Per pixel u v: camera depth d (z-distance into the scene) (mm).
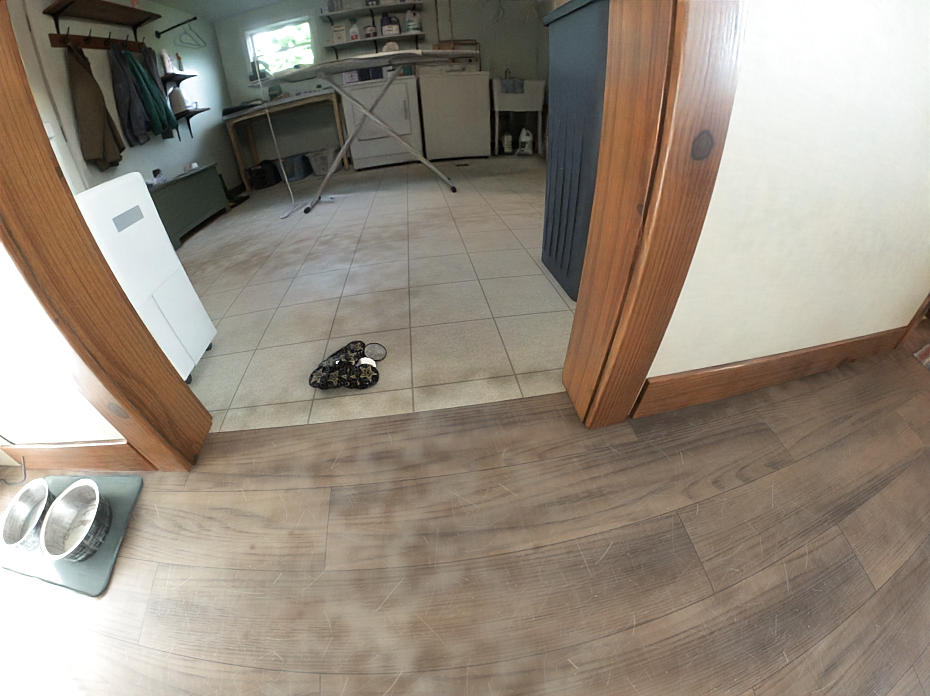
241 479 556
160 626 336
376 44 2740
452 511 506
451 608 393
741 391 621
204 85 2296
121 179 493
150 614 347
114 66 1158
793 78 214
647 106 276
